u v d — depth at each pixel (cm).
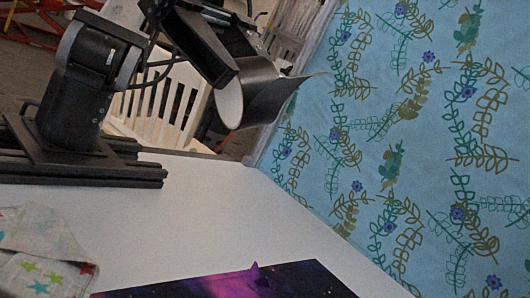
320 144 91.3
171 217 63.3
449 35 77.9
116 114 184.2
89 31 57.3
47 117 59.1
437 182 75.8
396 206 79.6
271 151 99.0
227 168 92.0
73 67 56.6
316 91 93.7
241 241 66.1
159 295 47.0
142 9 40.0
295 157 94.7
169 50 707.4
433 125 77.5
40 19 503.9
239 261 60.6
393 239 79.2
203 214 68.5
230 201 77.5
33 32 438.8
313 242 77.3
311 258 71.2
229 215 72.3
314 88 94.1
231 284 54.6
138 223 58.1
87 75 57.2
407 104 80.9
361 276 73.4
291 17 440.5
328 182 88.9
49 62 373.5
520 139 68.9
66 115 57.6
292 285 60.8
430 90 78.7
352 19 90.6
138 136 178.0
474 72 74.5
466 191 72.7
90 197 58.7
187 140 166.9
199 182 79.0
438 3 79.9
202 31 39.8
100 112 58.9
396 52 83.7
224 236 65.1
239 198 80.5
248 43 46.5
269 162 98.9
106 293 43.8
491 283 68.7
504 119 70.7
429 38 80.1
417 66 80.7
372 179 83.2
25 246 44.3
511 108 70.3
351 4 91.2
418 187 77.7
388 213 80.4
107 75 57.5
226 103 45.5
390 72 83.9
